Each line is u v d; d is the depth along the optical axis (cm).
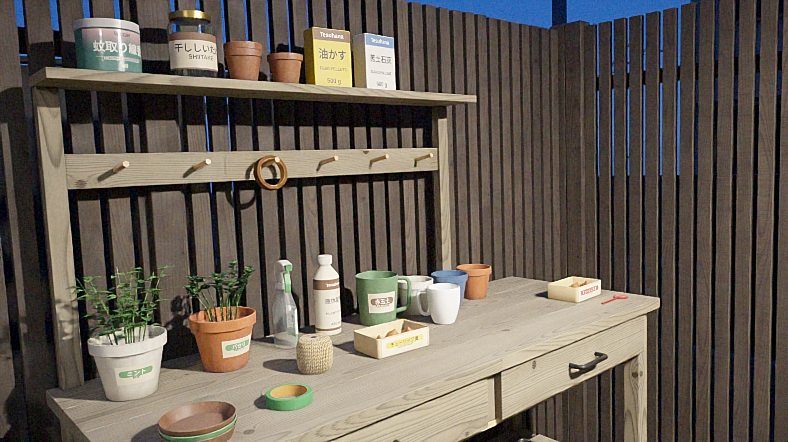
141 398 115.3
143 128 135.6
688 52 206.9
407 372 123.9
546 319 160.2
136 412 108.7
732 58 196.9
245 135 152.9
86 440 99.7
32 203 122.7
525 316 164.0
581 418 249.4
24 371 123.2
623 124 226.7
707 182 206.1
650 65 217.0
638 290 228.2
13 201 120.5
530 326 154.2
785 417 194.7
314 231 168.0
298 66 144.8
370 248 181.6
